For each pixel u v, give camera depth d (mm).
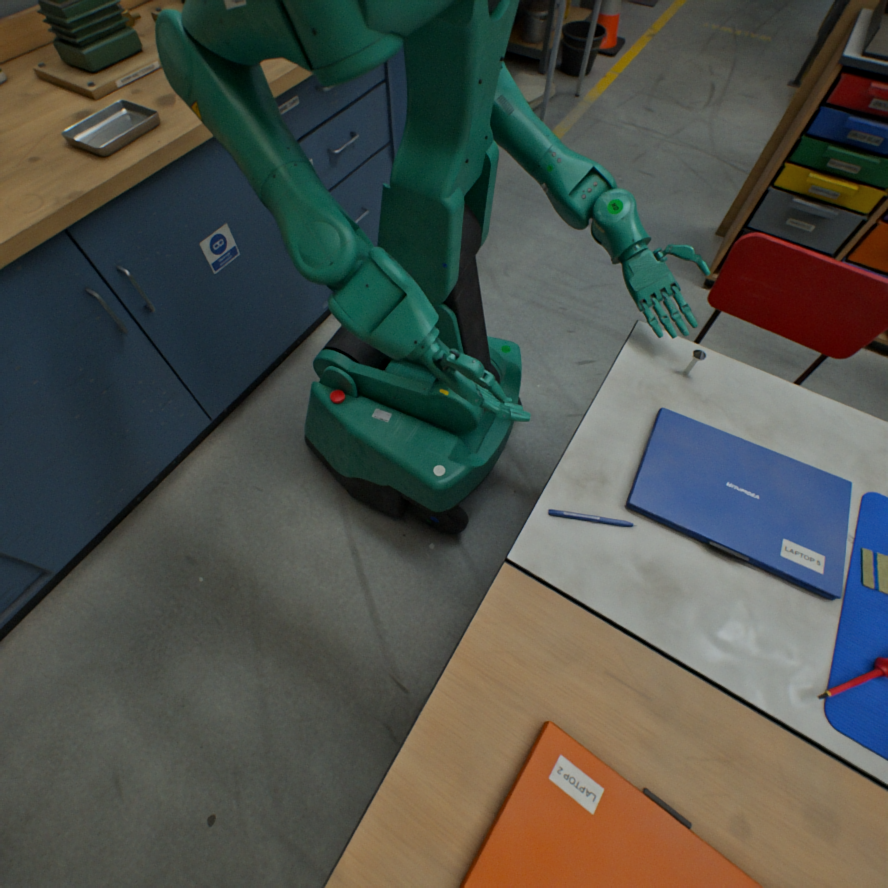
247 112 562
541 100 2853
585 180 907
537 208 2367
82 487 1273
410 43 592
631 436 851
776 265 1073
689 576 726
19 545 1194
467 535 1512
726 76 3082
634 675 657
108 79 1118
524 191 2438
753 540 733
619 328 1963
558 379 1828
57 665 1319
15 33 1197
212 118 577
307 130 1408
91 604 1401
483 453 1296
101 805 1164
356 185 1711
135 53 1180
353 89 1487
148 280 1162
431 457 1225
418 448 1239
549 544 750
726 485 780
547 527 764
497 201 2395
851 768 607
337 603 1405
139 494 1540
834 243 1691
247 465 1635
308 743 1230
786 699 643
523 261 2168
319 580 1439
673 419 844
